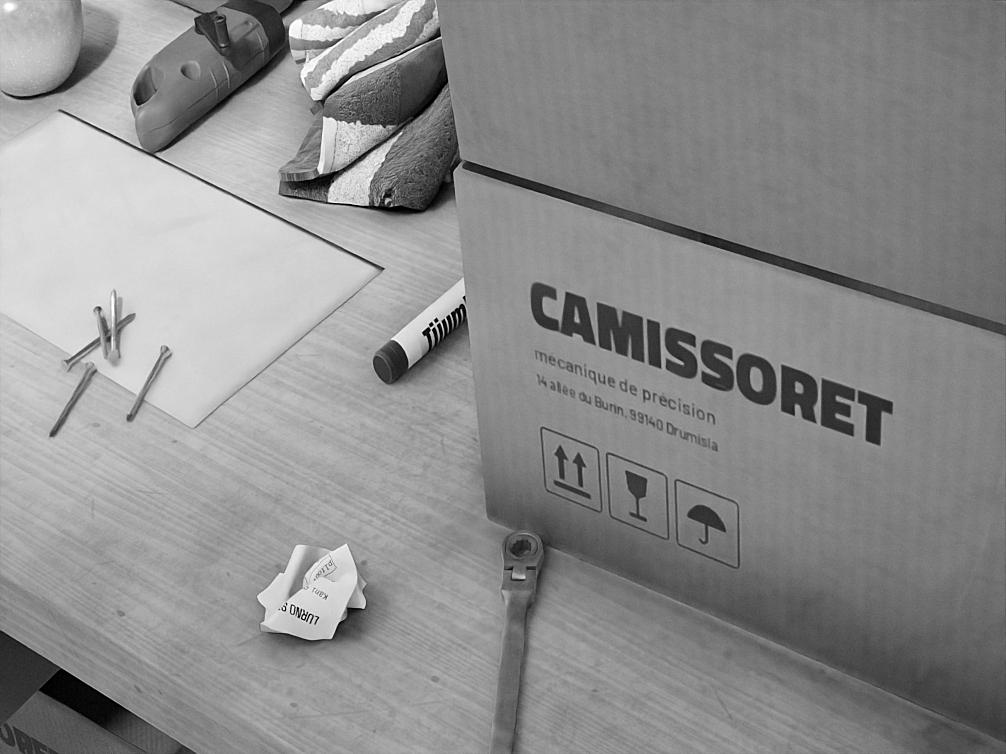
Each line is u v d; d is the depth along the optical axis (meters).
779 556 0.729
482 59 0.691
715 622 0.766
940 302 0.627
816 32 0.595
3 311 0.988
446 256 0.990
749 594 0.749
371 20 1.072
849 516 0.697
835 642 0.733
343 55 1.068
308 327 0.951
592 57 0.657
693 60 0.631
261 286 0.983
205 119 1.126
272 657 0.775
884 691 0.730
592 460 0.767
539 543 0.802
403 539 0.823
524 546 0.808
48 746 1.476
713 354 0.698
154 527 0.845
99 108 1.148
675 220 0.678
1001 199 0.589
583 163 0.690
